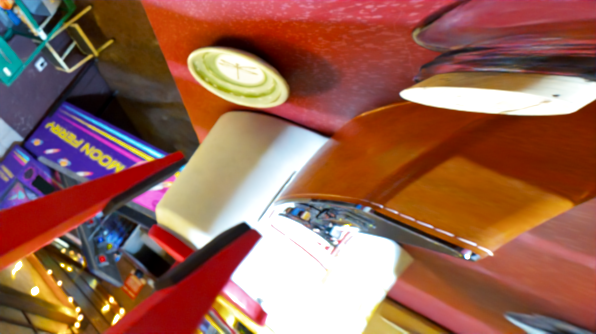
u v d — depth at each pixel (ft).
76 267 31.795
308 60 0.958
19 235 0.251
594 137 0.759
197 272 0.255
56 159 8.415
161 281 0.265
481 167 0.751
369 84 0.941
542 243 1.216
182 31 1.219
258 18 0.938
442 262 1.537
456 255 0.723
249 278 1.093
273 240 1.097
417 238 0.733
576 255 1.207
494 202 0.733
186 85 1.517
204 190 1.221
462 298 1.711
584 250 1.180
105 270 6.784
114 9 7.035
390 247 1.541
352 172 0.814
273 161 1.166
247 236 0.285
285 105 1.167
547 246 1.219
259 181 1.152
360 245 1.527
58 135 8.866
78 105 10.605
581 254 1.197
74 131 8.631
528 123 0.771
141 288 28.312
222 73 1.208
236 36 1.050
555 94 0.484
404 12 0.778
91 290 27.558
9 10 6.908
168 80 7.938
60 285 19.652
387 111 0.928
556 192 0.735
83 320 17.121
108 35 8.166
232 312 1.577
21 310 13.663
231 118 1.358
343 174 0.825
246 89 1.177
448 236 0.720
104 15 7.519
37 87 9.375
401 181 0.752
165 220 1.291
